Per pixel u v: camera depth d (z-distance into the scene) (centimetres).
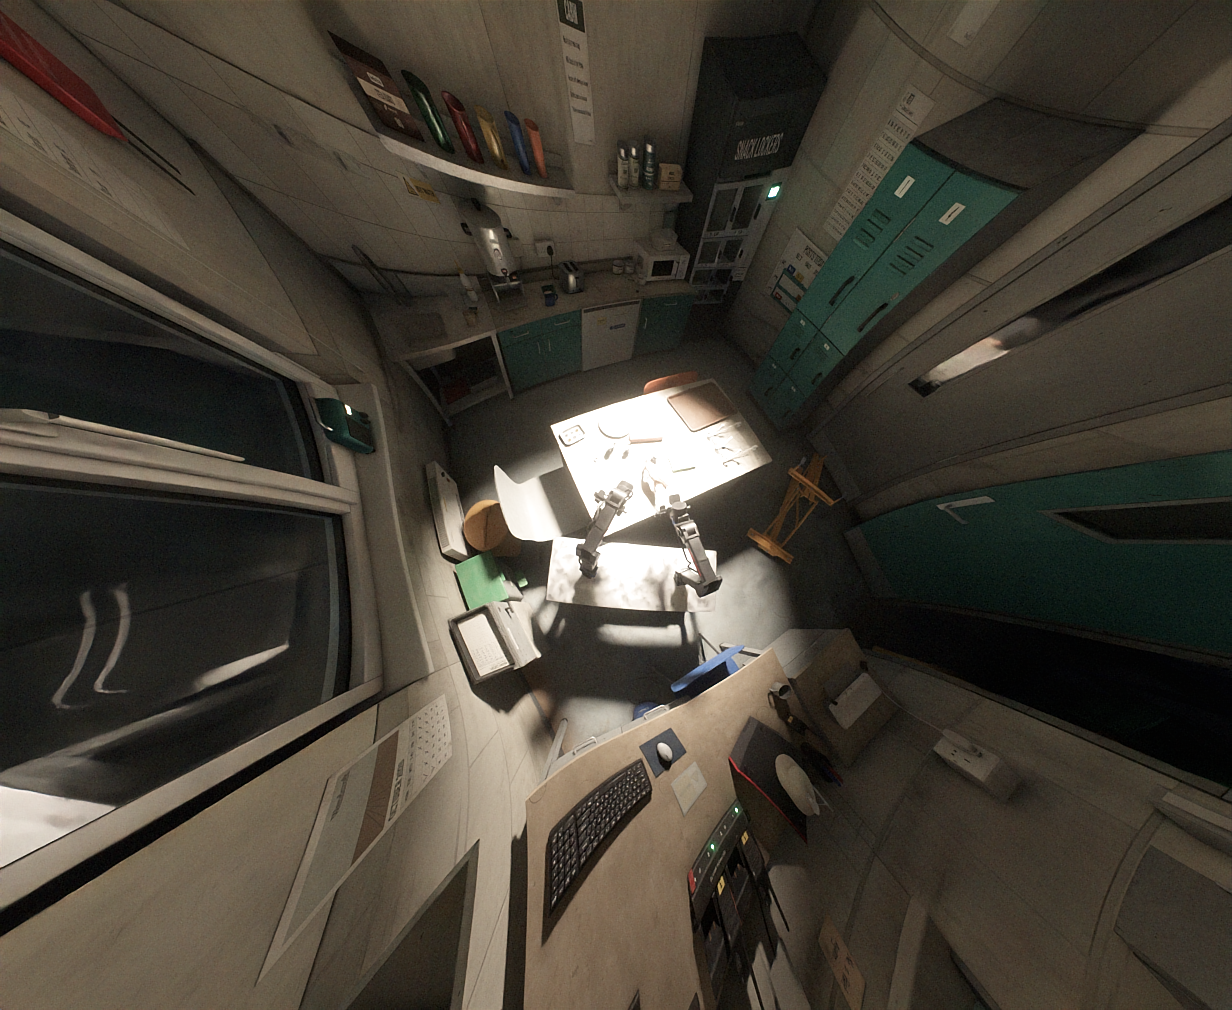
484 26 137.0
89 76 122.7
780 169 183.3
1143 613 142.5
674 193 178.0
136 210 99.0
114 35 129.7
